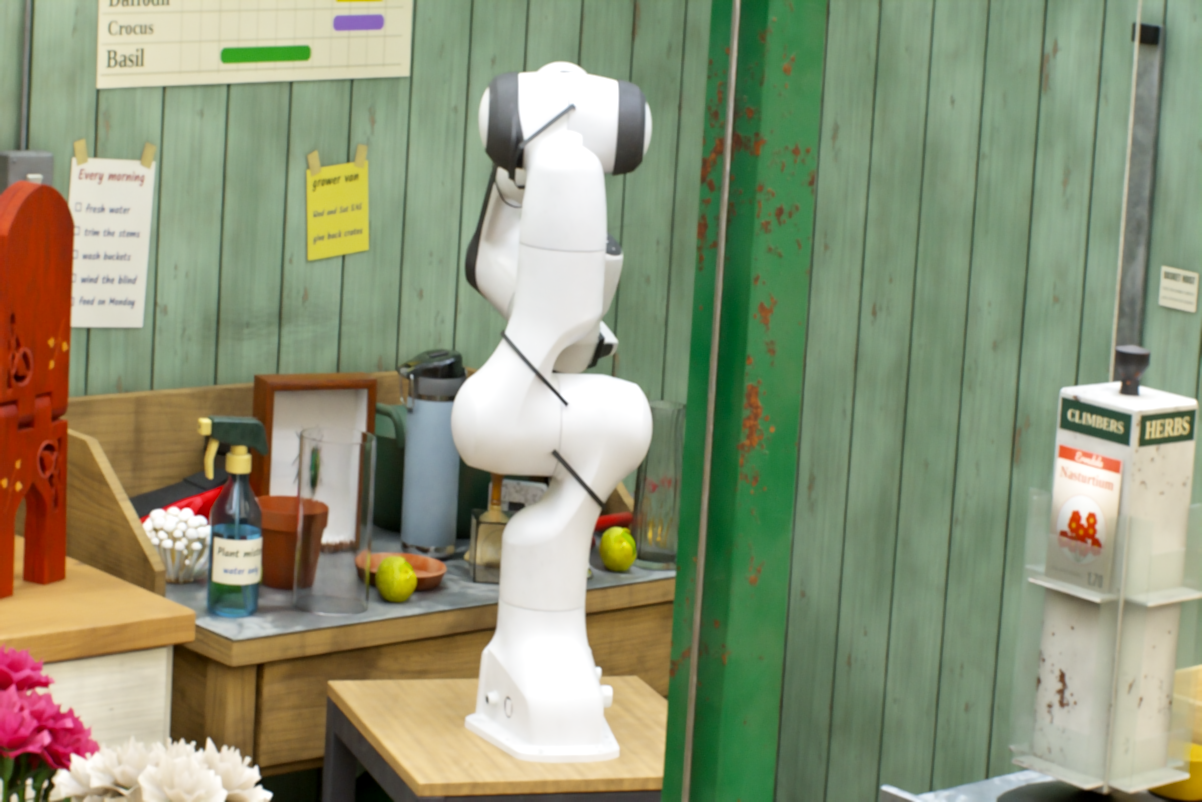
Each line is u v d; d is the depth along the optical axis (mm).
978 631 5255
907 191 5325
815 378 5500
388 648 4489
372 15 5089
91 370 4829
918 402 5329
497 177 4431
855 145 5406
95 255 4803
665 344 5626
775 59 2219
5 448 4175
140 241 4854
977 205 5214
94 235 4797
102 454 4521
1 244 4132
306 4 5000
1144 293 4968
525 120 4141
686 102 5575
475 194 5287
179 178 4889
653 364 5610
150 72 4823
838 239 5445
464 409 4114
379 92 5123
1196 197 4891
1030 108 5122
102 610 4193
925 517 5330
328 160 5075
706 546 2267
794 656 5568
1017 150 5146
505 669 4146
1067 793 3666
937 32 5259
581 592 4175
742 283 2240
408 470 4777
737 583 2265
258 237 5004
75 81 4739
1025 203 5140
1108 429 3546
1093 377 5056
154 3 4811
